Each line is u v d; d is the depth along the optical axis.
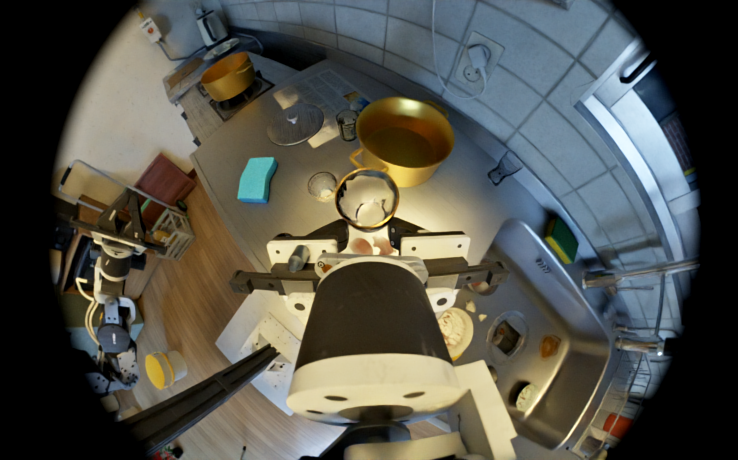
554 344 0.465
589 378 0.286
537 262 0.401
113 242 0.128
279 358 0.549
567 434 0.203
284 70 0.537
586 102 0.207
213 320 0.993
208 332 0.962
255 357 0.471
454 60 0.308
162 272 1.039
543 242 0.365
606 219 0.256
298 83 0.475
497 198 0.389
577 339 0.422
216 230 1.177
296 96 0.455
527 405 0.385
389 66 0.430
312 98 0.453
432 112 0.352
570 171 0.283
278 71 0.536
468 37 0.244
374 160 0.322
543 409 0.348
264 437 0.758
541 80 0.212
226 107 0.492
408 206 0.372
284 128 0.409
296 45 0.542
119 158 0.586
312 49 0.519
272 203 0.361
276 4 0.398
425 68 0.371
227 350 0.569
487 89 0.310
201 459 0.541
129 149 0.631
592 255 0.323
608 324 0.300
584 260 0.355
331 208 0.363
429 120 0.374
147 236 0.952
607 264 0.299
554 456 0.176
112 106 0.374
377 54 0.417
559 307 0.434
